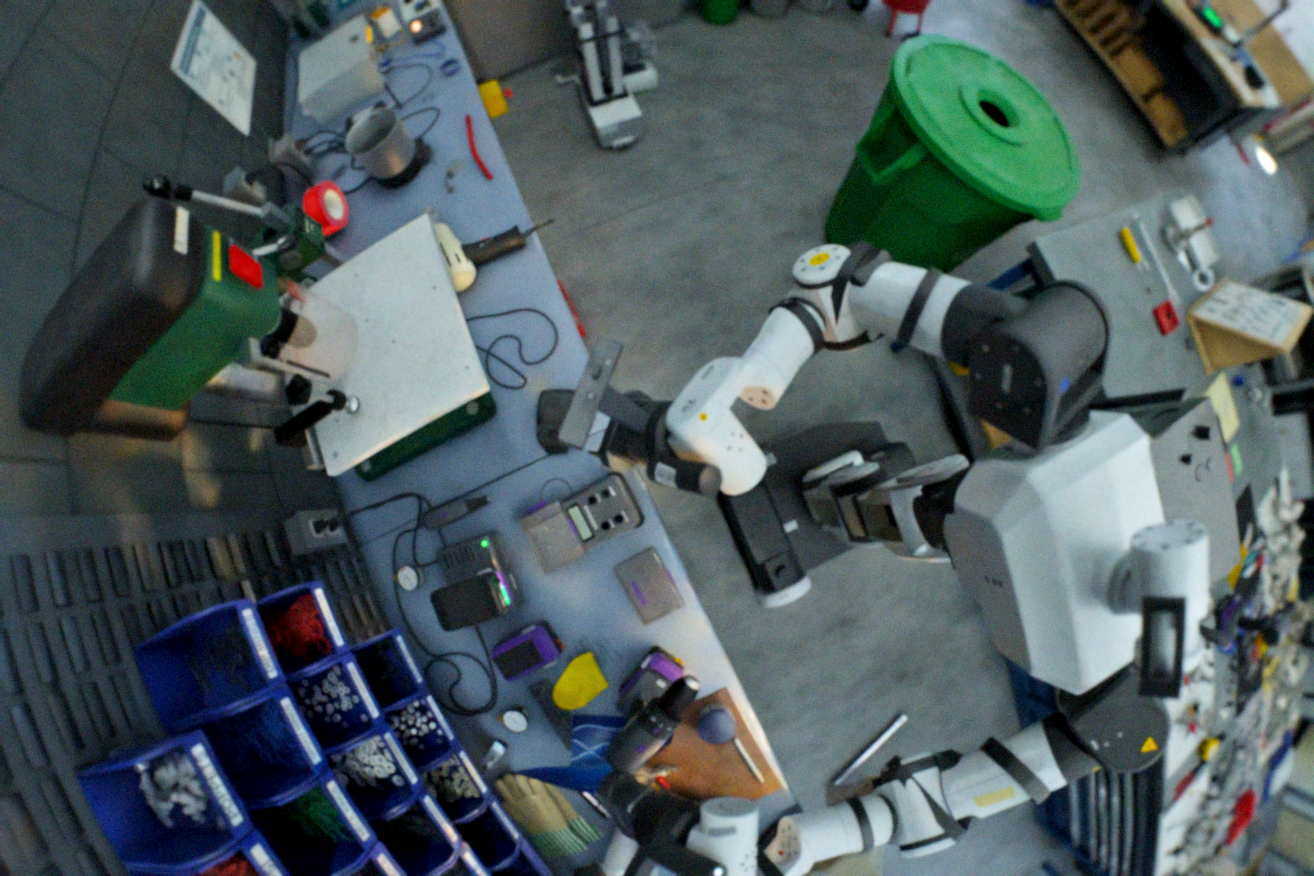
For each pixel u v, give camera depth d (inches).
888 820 16.12
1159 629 8.27
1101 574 11.13
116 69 12.07
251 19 29.63
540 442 33.02
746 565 65.67
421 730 23.09
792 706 63.89
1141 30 64.85
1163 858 25.83
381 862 12.67
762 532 58.61
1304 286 37.69
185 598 15.21
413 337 22.10
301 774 12.96
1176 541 8.06
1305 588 53.36
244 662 13.67
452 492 34.11
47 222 9.23
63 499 9.80
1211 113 60.00
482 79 72.63
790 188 70.66
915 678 64.27
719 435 18.72
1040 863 59.86
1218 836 23.96
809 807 62.25
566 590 33.62
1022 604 13.68
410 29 37.19
